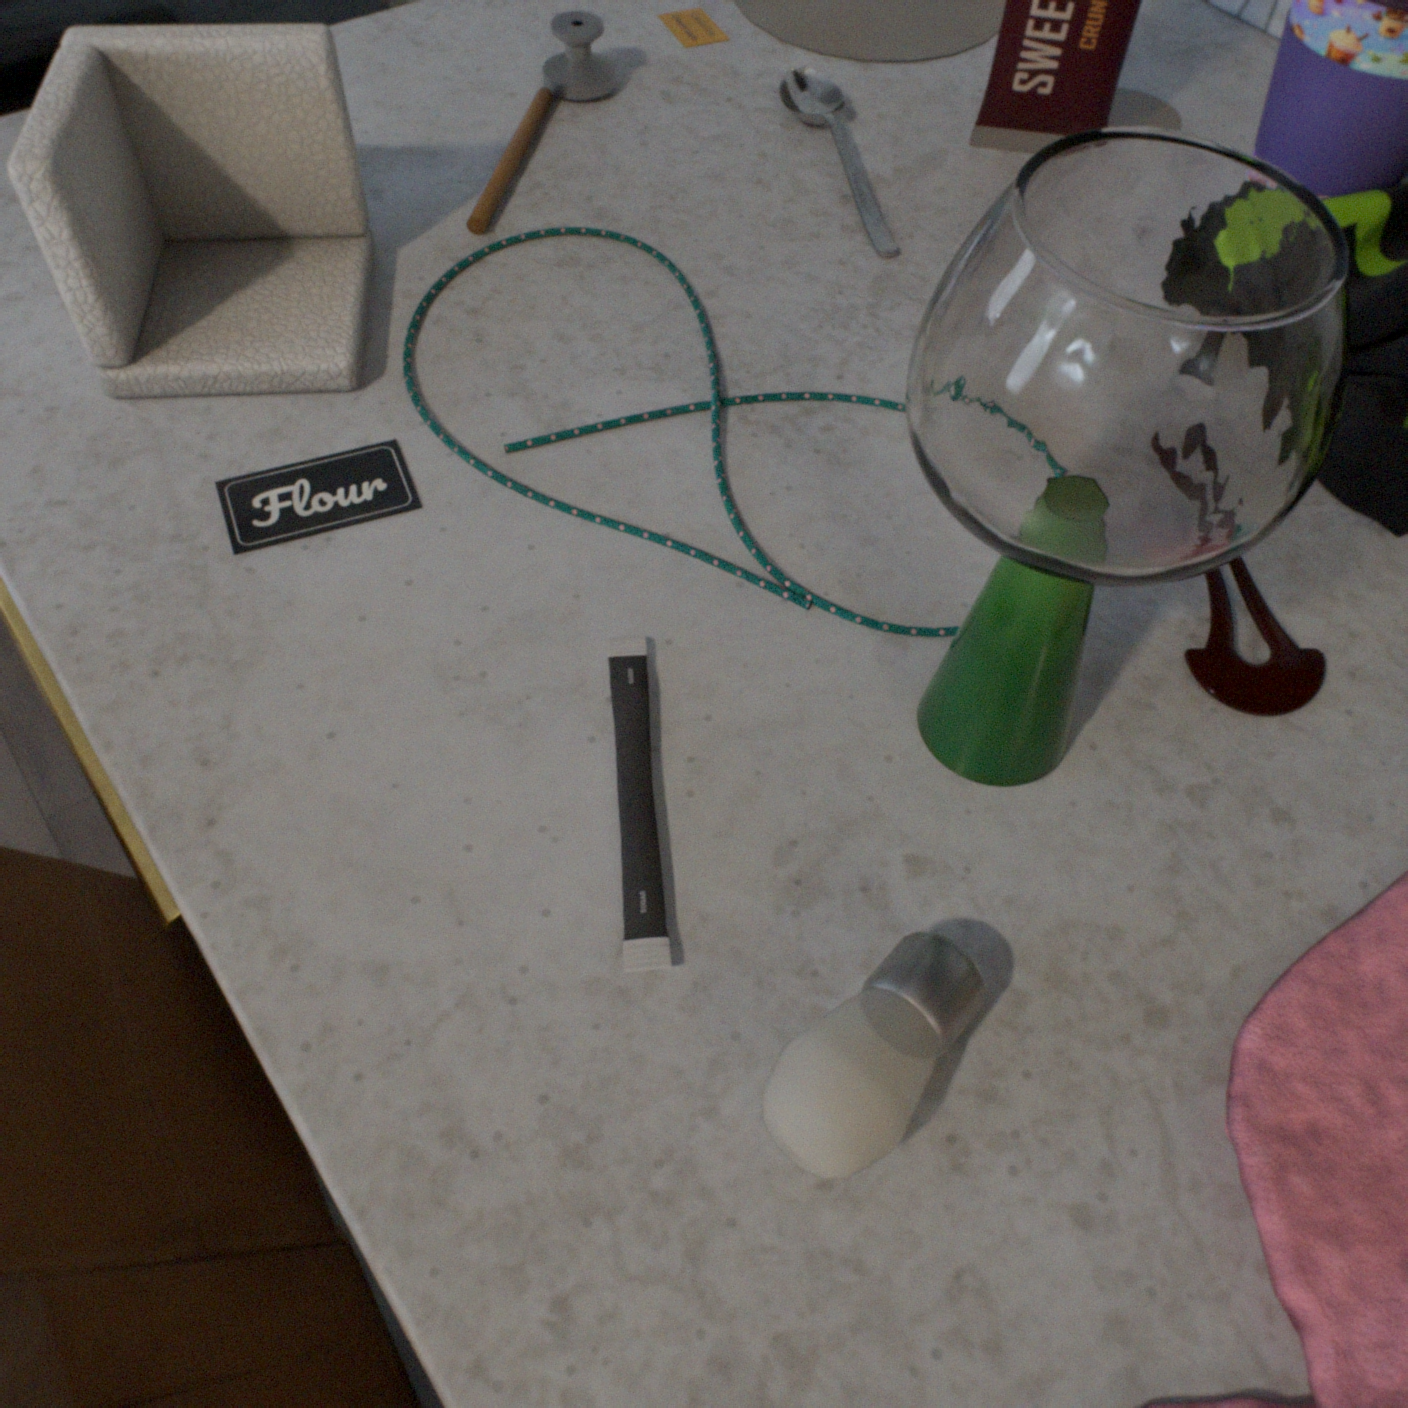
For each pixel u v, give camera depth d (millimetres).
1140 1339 274
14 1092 429
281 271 474
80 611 389
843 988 322
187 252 479
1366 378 461
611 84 582
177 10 1395
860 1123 272
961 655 342
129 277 439
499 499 425
